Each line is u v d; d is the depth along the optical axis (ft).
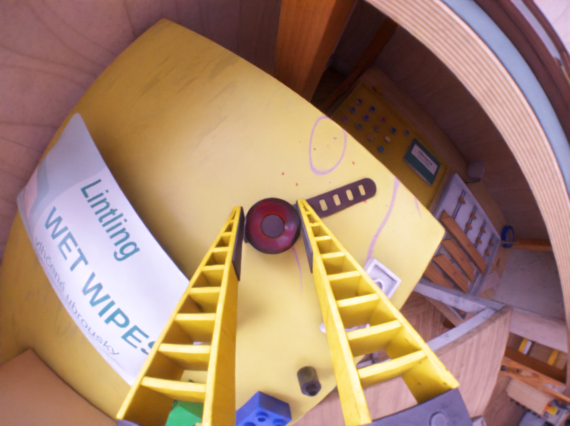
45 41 0.224
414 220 0.514
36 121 0.346
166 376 0.167
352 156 0.502
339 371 0.172
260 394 0.429
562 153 0.177
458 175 2.136
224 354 0.181
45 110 0.358
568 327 0.294
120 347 0.275
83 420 0.284
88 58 0.387
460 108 1.932
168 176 0.450
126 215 0.346
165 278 0.344
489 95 0.219
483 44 0.165
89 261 0.278
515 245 2.345
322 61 0.616
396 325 0.174
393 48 1.934
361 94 2.121
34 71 0.250
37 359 0.327
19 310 0.348
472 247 2.120
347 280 0.241
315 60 0.554
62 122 0.446
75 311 0.260
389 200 0.507
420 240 0.513
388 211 0.505
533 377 1.709
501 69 0.170
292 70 0.643
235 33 0.888
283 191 0.478
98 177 0.337
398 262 0.502
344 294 0.258
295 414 0.448
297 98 0.495
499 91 0.199
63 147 0.306
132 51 0.449
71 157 0.309
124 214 0.345
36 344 0.349
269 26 1.051
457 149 2.277
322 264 0.260
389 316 0.192
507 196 2.217
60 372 0.357
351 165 0.500
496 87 0.198
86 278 0.269
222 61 0.479
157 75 0.456
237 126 0.474
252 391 0.440
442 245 2.099
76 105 0.421
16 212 0.373
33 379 0.255
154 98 0.453
